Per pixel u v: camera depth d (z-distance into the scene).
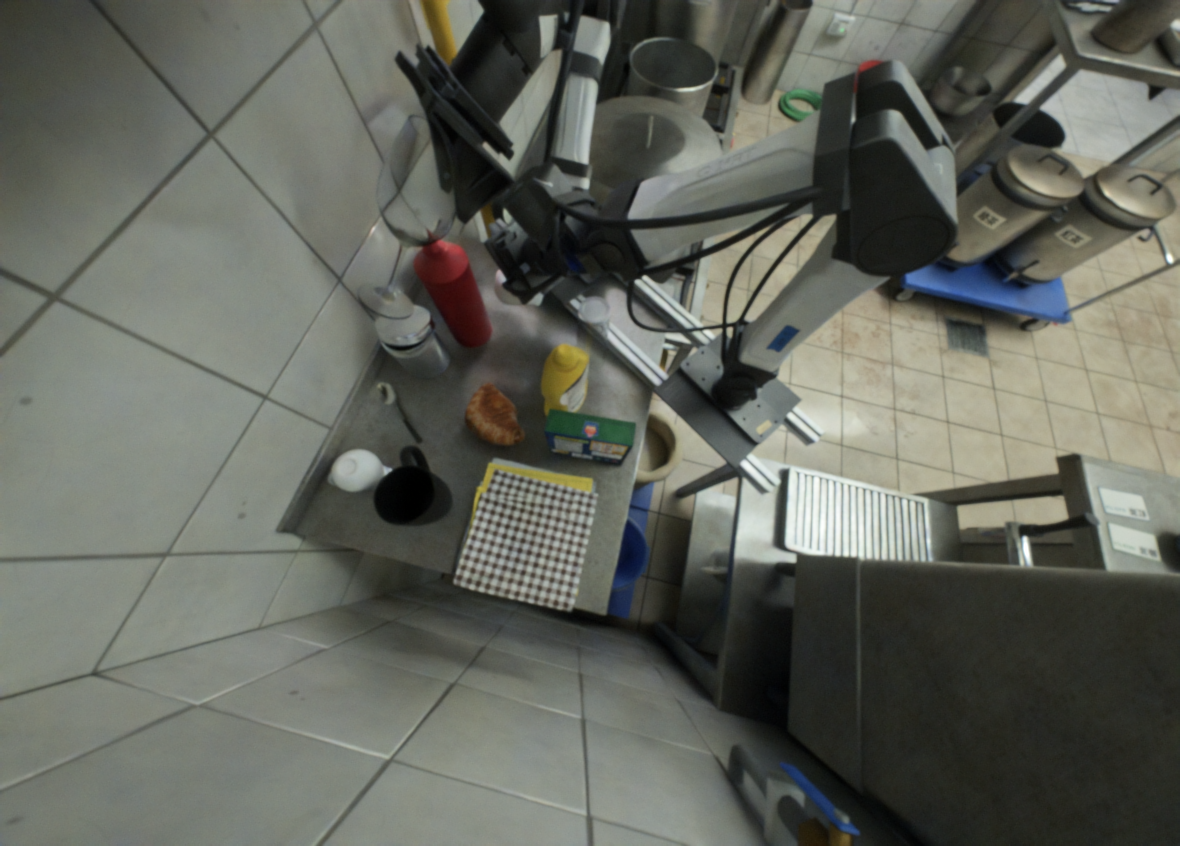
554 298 0.741
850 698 0.516
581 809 0.351
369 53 0.491
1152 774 0.257
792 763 0.570
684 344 1.275
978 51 2.089
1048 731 0.313
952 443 1.624
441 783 0.338
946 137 0.273
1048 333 1.868
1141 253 2.109
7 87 0.236
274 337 0.460
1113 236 1.422
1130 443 1.673
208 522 0.437
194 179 0.342
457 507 0.590
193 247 0.355
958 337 1.825
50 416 0.291
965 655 0.389
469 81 0.325
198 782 0.275
